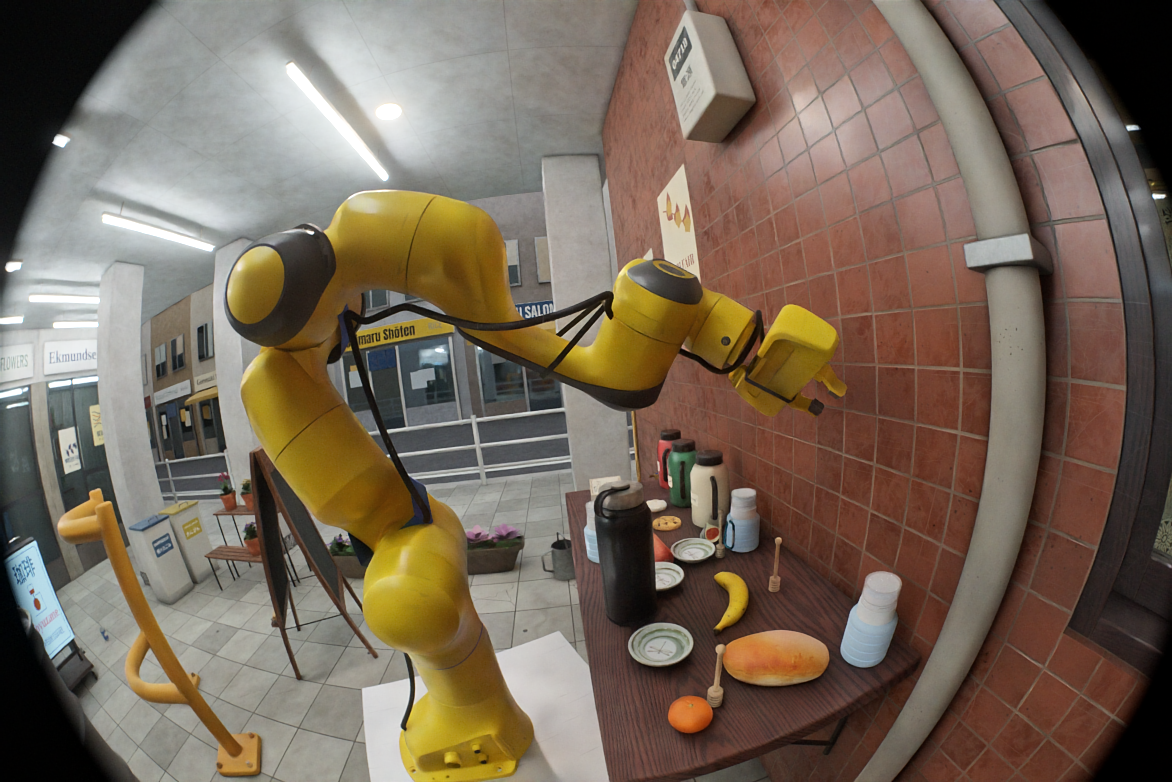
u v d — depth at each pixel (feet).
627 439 8.400
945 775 0.607
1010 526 0.626
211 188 3.730
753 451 2.820
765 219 2.120
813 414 1.502
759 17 1.294
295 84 2.664
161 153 1.848
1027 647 0.516
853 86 1.002
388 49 2.871
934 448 1.144
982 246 0.607
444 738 1.141
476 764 1.183
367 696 1.561
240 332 0.707
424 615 0.887
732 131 2.160
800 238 1.826
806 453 2.120
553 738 1.408
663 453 3.710
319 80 2.860
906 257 1.132
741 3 1.350
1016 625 0.606
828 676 1.195
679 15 2.135
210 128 2.311
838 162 1.333
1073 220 0.316
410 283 1.031
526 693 1.734
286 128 3.521
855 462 1.673
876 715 1.259
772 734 0.992
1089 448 0.409
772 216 2.035
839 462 1.806
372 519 1.195
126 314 3.844
